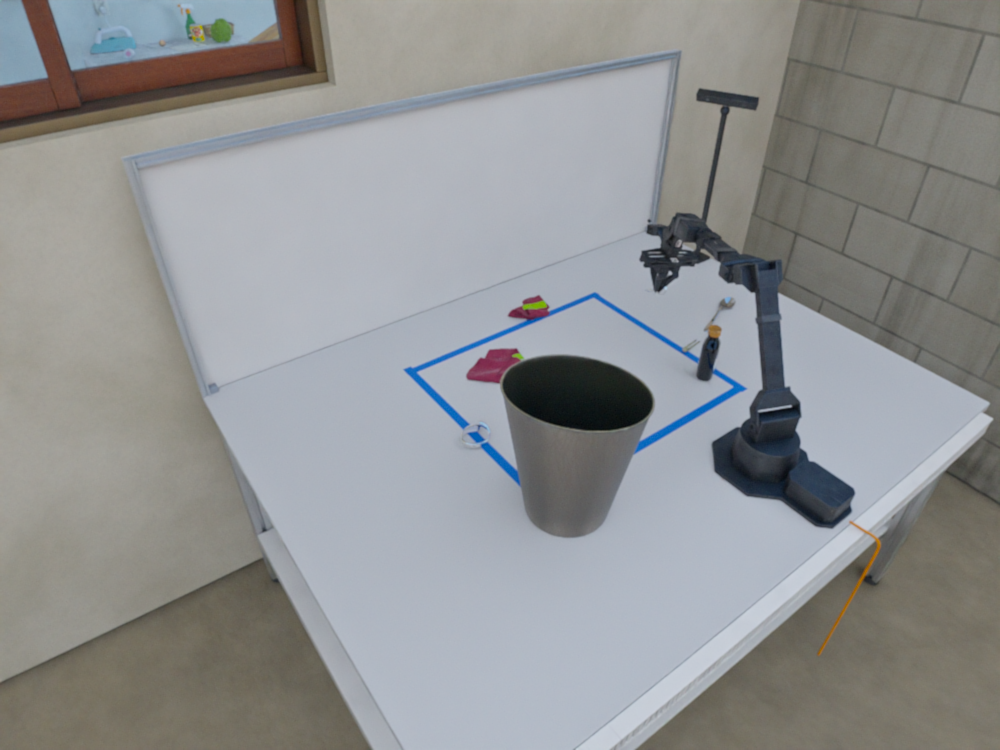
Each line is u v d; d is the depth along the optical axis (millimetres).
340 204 1587
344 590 1188
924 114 2047
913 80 2038
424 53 1573
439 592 1186
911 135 2102
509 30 1671
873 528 1326
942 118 2008
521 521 1313
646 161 2144
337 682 1546
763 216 2680
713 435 1507
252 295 1570
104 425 1577
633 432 1108
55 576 1702
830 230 2458
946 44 1925
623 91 1935
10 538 1577
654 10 1903
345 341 1792
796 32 2293
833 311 2567
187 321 1506
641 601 1172
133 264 1432
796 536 1282
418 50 1561
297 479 1399
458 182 1756
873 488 1379
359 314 1781
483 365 1700
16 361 1388
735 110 2337
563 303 1944
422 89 1618
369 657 1088
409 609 1159
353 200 1602
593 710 1020
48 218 1291
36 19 1186
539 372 1259
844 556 1295
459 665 1078
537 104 1778
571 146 1924
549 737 988
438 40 1577
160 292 1498
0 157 1194
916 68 2018
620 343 1787
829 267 2515
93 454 1597
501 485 1388
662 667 1074
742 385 1647
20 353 1385
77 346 1448
